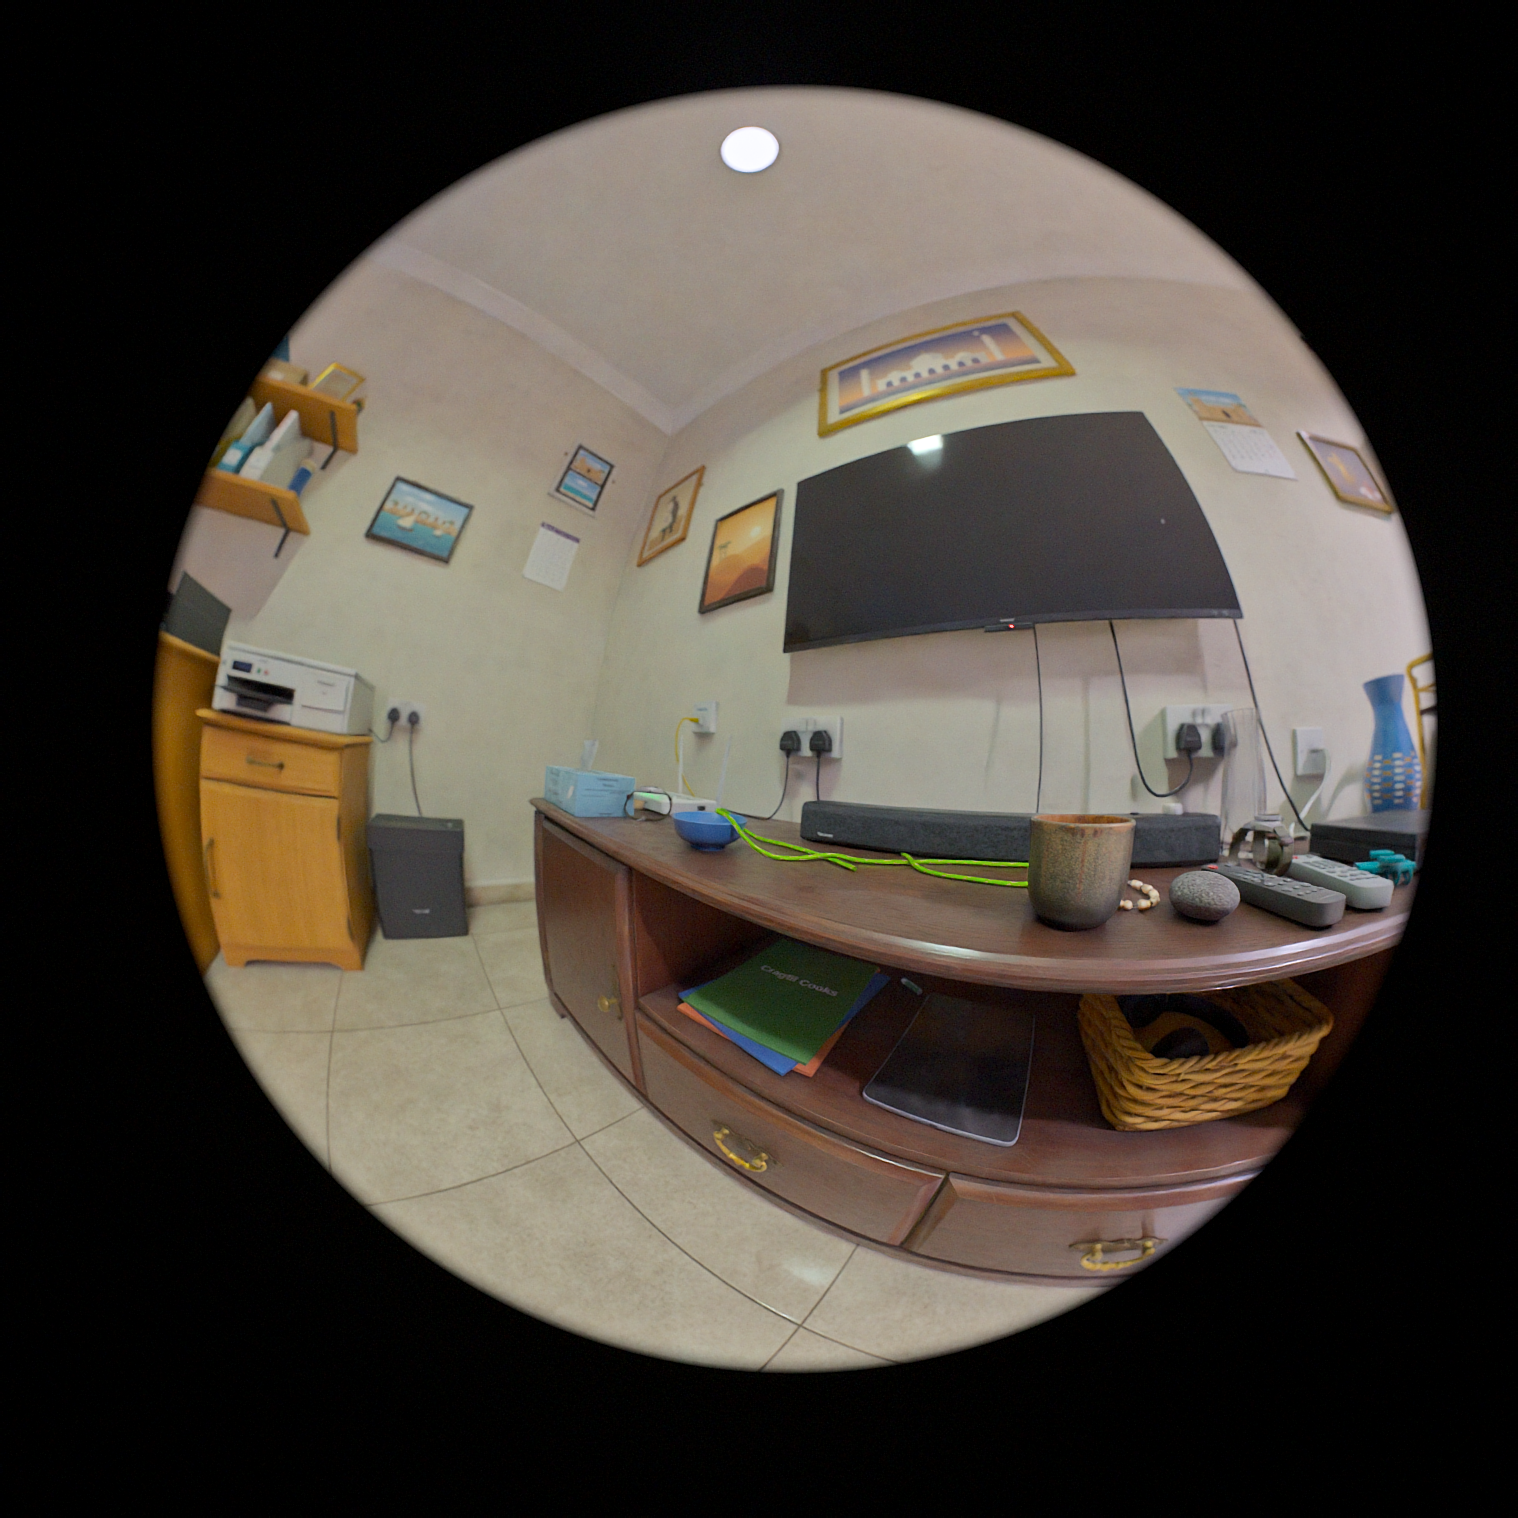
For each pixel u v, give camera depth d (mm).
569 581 1283
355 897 377
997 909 230
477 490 840
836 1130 192
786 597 791
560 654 1276
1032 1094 183
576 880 462
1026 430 491
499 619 1029
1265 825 128
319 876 266
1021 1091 188
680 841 445
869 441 799
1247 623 271
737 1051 298
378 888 472
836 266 659
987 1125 158
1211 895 111
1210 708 310
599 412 1228
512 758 1095
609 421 1293
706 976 460
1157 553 350
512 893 1016
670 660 1118
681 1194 190
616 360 1101
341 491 355
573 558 1281
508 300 491
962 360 632
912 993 428
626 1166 216
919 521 623
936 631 584
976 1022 325
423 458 597
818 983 446
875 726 689
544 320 701
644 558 1349
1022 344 515
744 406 1240
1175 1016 186
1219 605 280
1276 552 201
